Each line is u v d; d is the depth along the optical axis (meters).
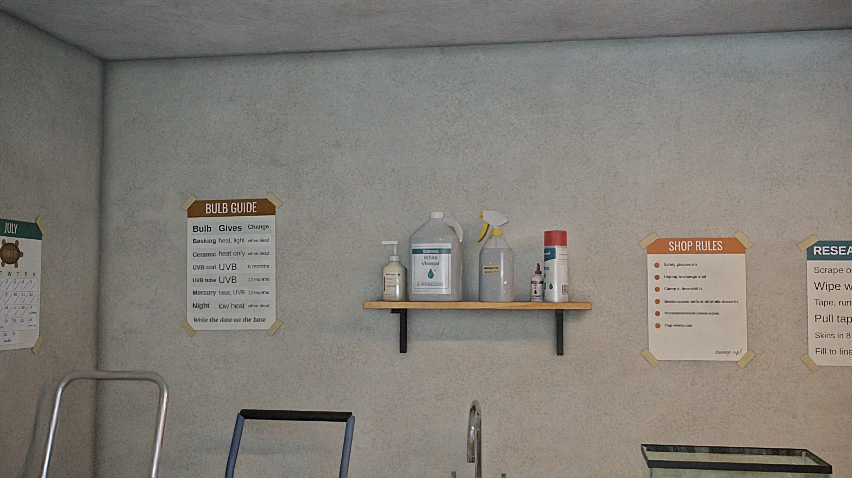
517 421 2.563
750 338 2.470
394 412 2.624
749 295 2.477
